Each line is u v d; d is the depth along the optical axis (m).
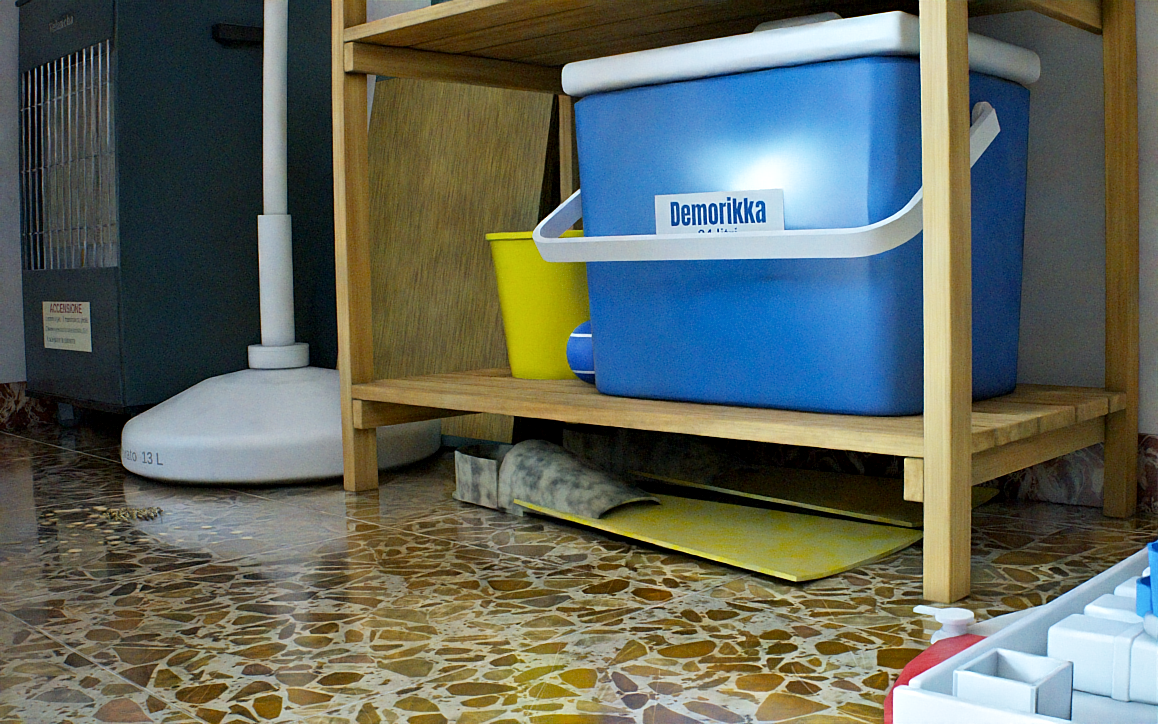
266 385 1.529
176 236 1.777
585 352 1.324
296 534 1.192
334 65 1.387
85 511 1.297
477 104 1.801
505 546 1.140
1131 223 1.188
